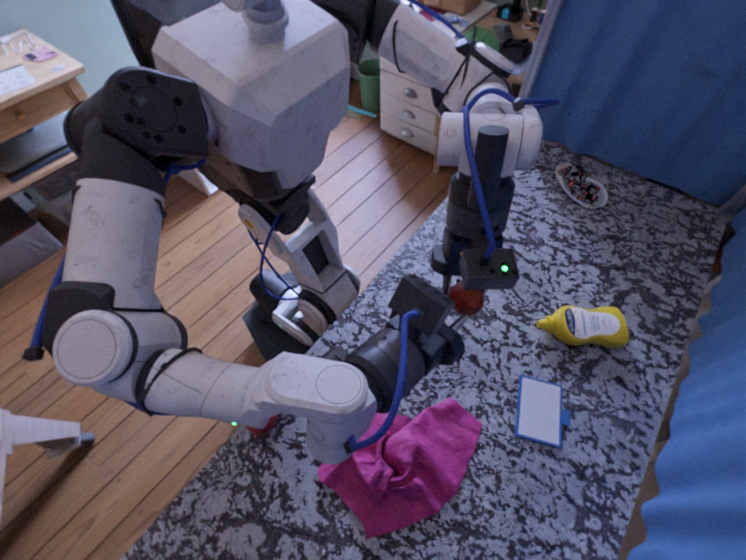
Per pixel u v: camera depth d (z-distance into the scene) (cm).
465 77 62.5
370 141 250.0
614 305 91.5
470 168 41.5
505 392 80.3
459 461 72.5
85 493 138.4
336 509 68.9
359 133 255.0
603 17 95.2
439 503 68.6
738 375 65.3
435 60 63.6
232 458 73.9
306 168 70.5
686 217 106.9
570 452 73.6
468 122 43.0
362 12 59.3
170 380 39.2
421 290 42.8
